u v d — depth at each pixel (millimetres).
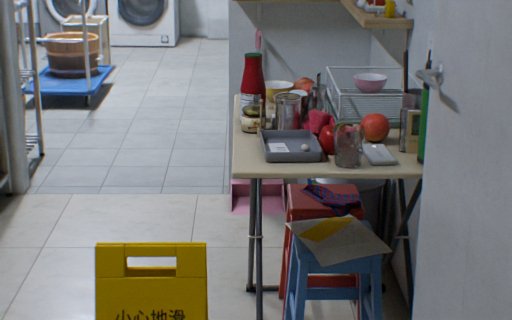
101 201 3704
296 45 3593
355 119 2426
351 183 2900
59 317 2701
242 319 2695
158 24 7280
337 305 2792
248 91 2344
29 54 6967
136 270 1893
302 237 2275
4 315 2715
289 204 2533
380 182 2942
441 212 1793
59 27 7253
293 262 2413
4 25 3543
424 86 1986
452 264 1731
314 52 3605
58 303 2792
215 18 7713
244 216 3547
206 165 4203
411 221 2734
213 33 7757
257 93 2345
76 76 5554
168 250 1840
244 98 2357
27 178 3844
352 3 3183
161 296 1845
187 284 1845
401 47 2914
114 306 1843
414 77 2695
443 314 1799
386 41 3213
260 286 2385
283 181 3786
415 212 2672
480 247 1570
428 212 1885
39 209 3606
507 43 1423
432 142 1843
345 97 2581
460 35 1651
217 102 5461
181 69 6460
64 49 5466
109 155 4347
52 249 3208
